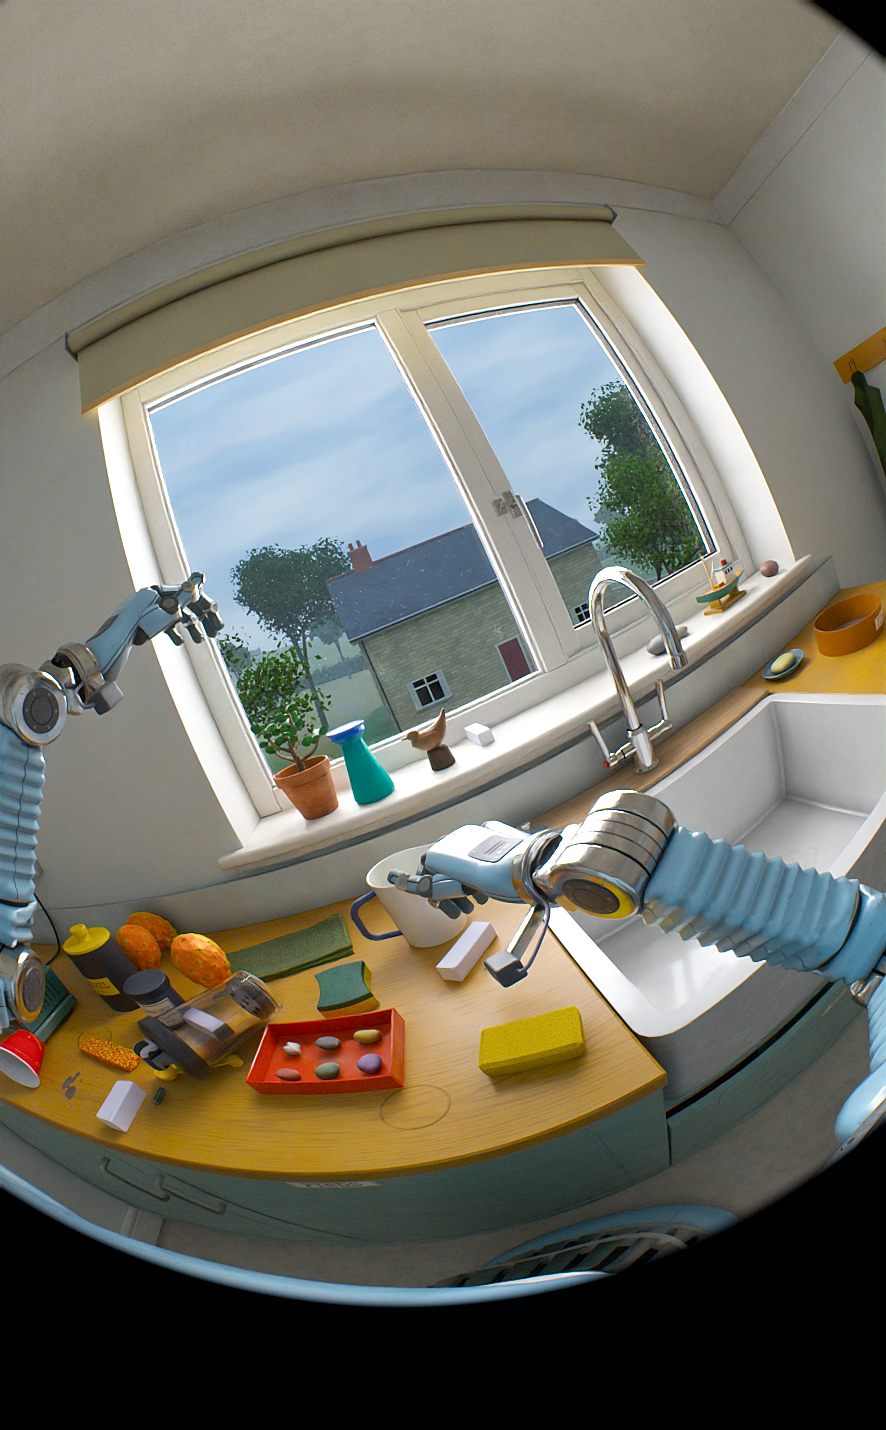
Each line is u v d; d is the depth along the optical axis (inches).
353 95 21.26
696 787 25.14
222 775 32.08
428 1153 5.15
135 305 30.60
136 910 25.86
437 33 14.25
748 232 40.67
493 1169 4.78
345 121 24.45
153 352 31.68
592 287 44.92
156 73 11.22
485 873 12.67
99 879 26.97
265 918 26.95
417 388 40.97
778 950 5.34
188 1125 6.01
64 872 26.58
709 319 38.75
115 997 15.23
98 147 15.92
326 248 34.21
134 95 12.47
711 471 42.97
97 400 30.61
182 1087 8.79
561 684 38.66
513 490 41.20
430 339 42.51
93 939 17.33
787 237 33.98
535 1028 10.04
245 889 27.17
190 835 28.50
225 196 29.09
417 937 19.51
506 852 12.99
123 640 16.32
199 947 17.61
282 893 27.38
